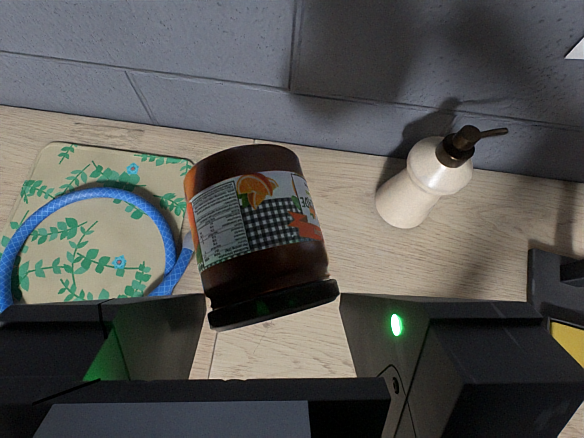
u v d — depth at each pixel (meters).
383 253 0.430
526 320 0.070
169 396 0.051
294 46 0.325
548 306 0.400
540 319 0.070
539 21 0.269
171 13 0.309
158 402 0.050
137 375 0.080
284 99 0.399
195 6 0.299
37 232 0.423
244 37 0.323
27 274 0.404
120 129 0.484
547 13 0.262
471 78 0.332
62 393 0.051
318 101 0.395
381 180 0.467
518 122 0.381
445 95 0.358
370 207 0.452
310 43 0.319
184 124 0.480
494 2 0.260
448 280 0.420
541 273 0.414
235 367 0.378
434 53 0.311
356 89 0.368
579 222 0.453
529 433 0.066
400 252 0.431
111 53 0.368
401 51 0.313
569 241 0.443
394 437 0.090
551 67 0.307
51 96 0.460
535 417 0.063
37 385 0.053
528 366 0.061
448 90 0.351
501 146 0.427
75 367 0.060
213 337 0.388
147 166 0.460
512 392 0.059
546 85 0.327
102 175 0.453
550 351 0.064
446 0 0.263
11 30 0.356
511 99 0.350
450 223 0.447
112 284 0.403
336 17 0.290
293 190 0.149
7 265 0.395
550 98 0.342
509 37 0.285
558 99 0.342
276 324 0.395
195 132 0.485
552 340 0.067
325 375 0.378
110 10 0.315
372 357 0.109
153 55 0.362
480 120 0.387
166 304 0.102
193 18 0.311
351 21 0.292
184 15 0.309
